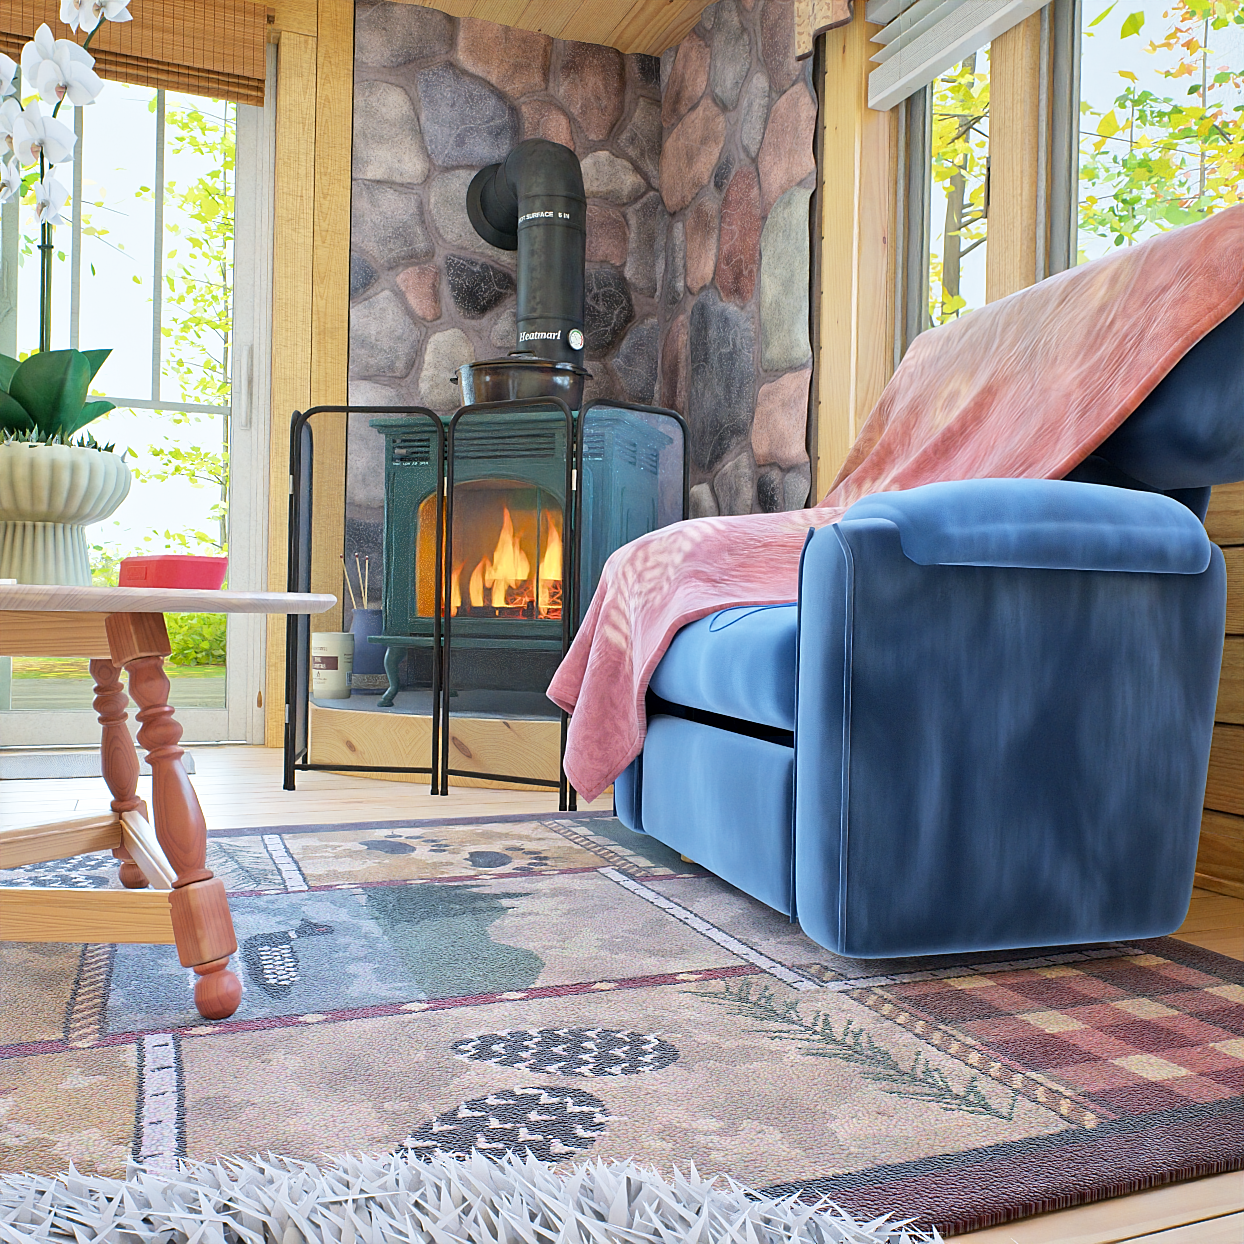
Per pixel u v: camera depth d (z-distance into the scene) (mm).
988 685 1225
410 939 1372
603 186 3621
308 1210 142
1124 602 1276
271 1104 911
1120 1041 1083
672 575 1784
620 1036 1071
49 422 1268
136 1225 142
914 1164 831
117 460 1289
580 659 1937
